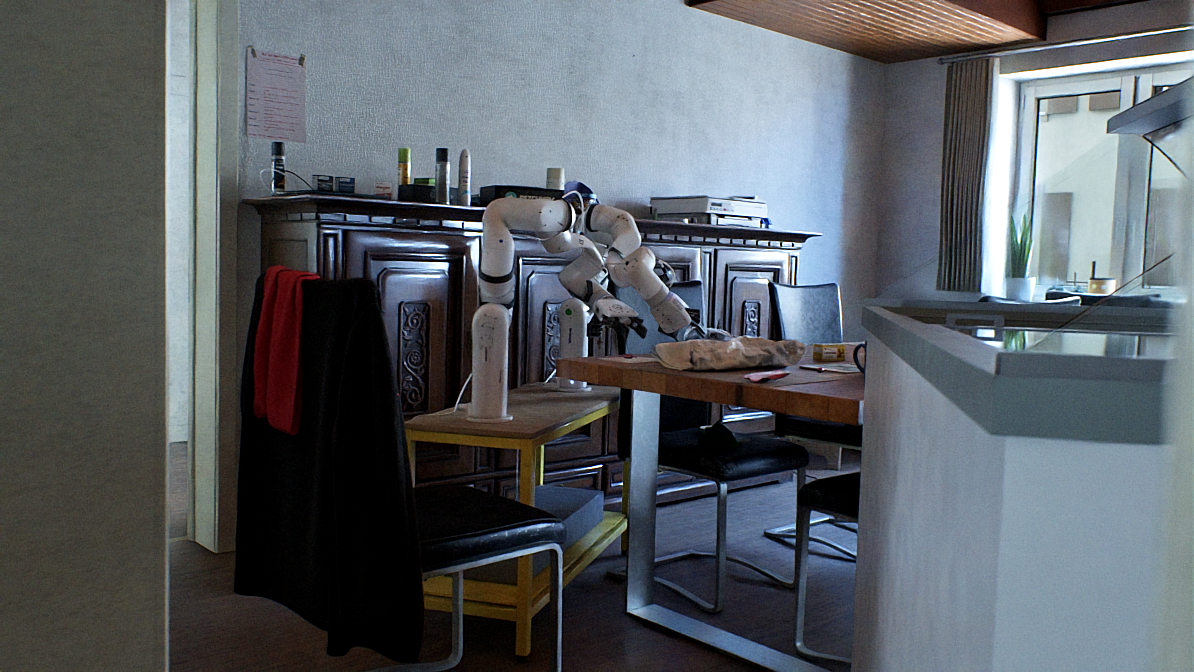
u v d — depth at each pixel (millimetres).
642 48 4574
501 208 2662
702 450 2980
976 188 5418
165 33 839
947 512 867
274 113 3423
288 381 1931
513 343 3624
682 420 3378
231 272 3348
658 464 3080
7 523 782
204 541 3454
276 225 3307
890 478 1381
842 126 5668
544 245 2832
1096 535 633
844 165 5708
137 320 836
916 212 5796
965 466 787
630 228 3050
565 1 4251
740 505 4302
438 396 3426
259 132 3392
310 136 3520
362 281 1802
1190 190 79
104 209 813
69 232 797
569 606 2961
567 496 3292
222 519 3386
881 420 1564
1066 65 5146
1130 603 631
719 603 2911
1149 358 614
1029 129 5528
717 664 2559
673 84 4726
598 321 2975
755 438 3221
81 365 810
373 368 1772
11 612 788
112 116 812
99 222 811
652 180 4677
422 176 3838
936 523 929
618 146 4516
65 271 797
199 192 3418
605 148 4464
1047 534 639
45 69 777
